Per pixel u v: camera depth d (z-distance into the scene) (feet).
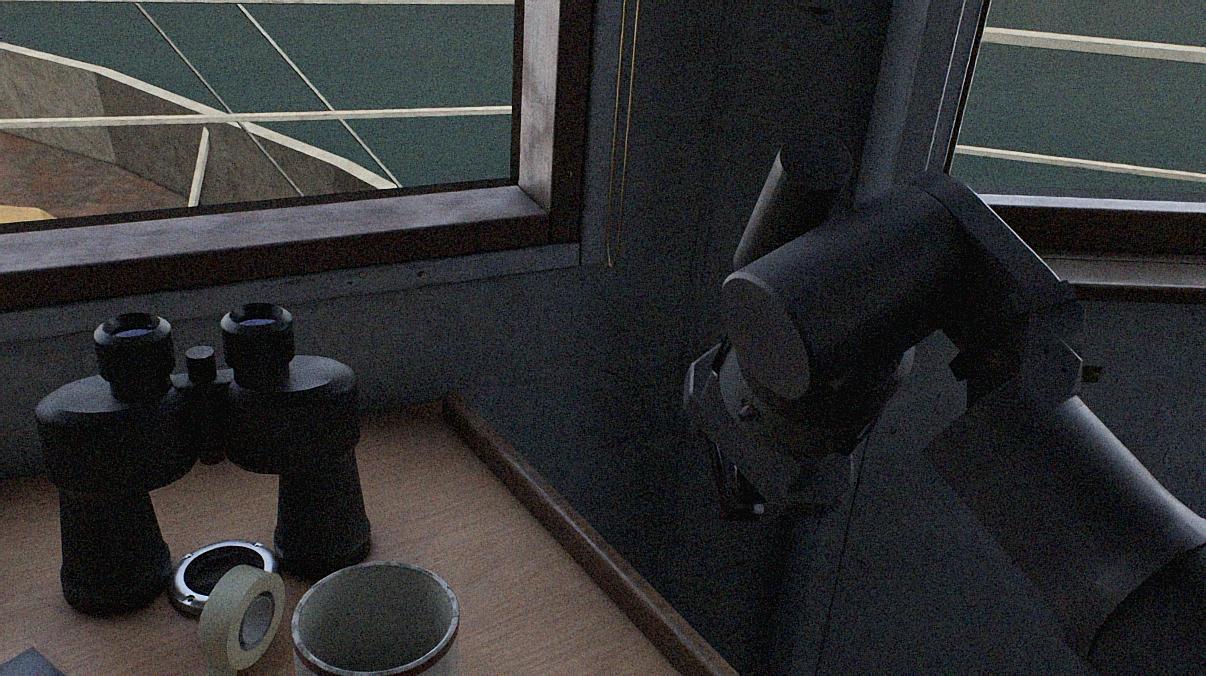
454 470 2.607
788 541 3.591
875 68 2.837
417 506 2.471
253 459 2.075
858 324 1.490
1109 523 1.354
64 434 1.928
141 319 1.992
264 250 2.483
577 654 2.088
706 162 2.928
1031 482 1.394
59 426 1.924
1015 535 1.424
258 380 2.024
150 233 2.494
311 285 2.564
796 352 1.487
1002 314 1.519
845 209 3.025
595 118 2.689
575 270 2.911
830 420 1.749
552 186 2.740
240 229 2.548
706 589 3.674
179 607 2.135
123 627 2.083
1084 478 1.375
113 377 1.929
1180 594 1.305
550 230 2.797
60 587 2.172
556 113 2.648
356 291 2.622
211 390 2.045
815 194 1.570
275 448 2.063
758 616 3.744
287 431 2.051
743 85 2.840
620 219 2.653
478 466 2.628
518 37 2.787
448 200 2.808
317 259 2.550
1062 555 1.379
